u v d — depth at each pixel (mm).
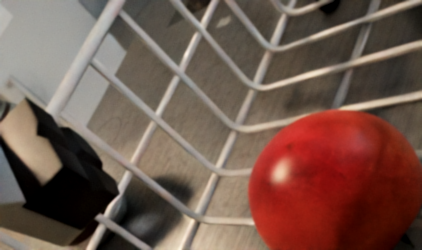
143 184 341
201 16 423
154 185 214
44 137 66
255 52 319
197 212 233
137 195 339
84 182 68
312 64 266
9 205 63
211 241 251
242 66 323
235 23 365
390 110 207
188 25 435
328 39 267
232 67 243
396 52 192
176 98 374
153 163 346
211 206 267
